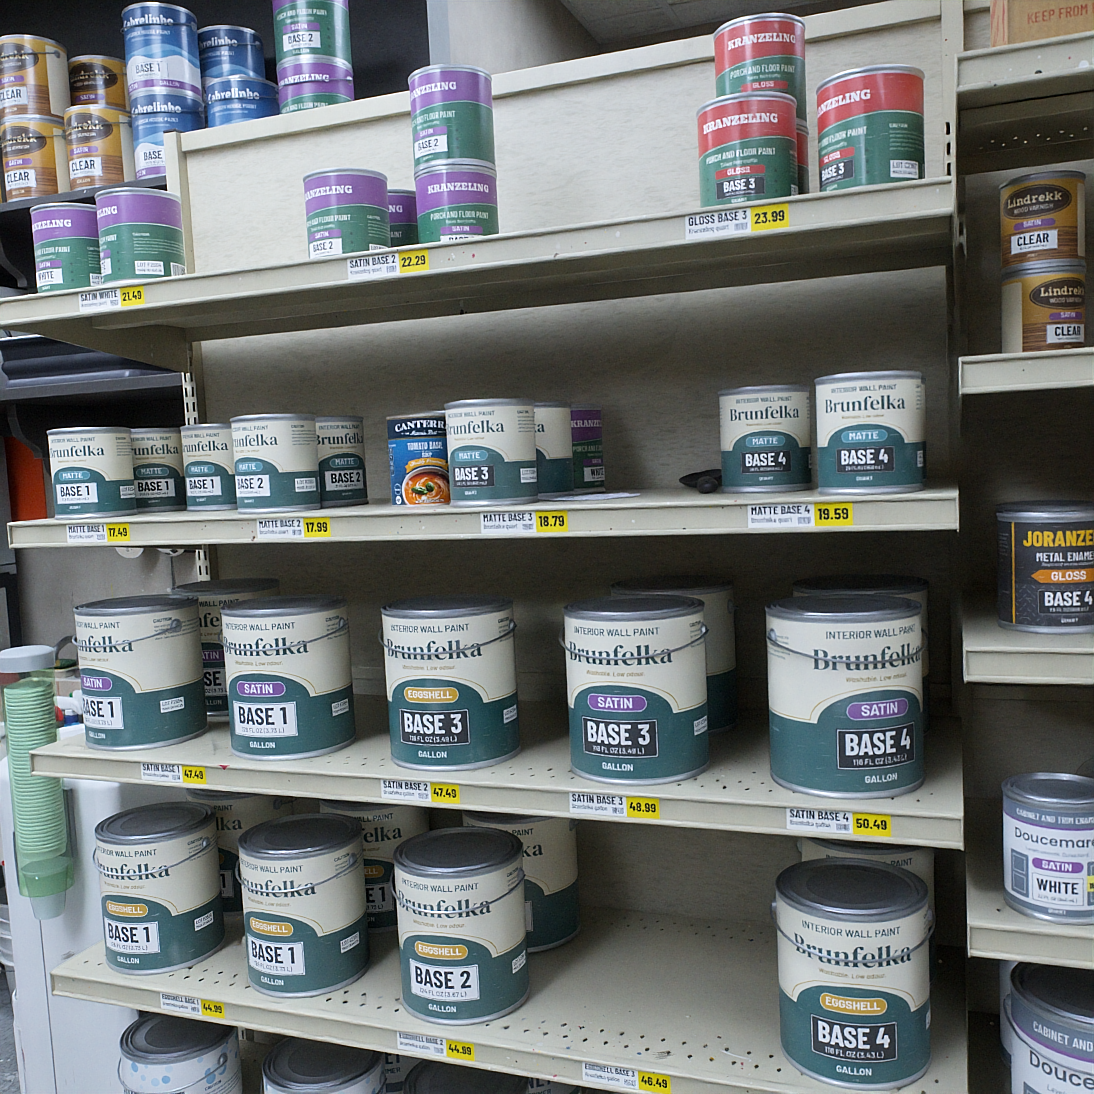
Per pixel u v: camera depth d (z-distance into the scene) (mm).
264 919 1420
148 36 2470
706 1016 1325
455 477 1264
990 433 1418
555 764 1315
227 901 1688
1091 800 1057
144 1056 1529
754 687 1560
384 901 1602
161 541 1388
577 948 1524
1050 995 1139
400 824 1607
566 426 1373
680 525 1148
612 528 1175
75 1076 1820
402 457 1335
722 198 1146
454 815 1761
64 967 1544
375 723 1567
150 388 2557
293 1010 1390
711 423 1547
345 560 1785
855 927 1143
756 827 1150
